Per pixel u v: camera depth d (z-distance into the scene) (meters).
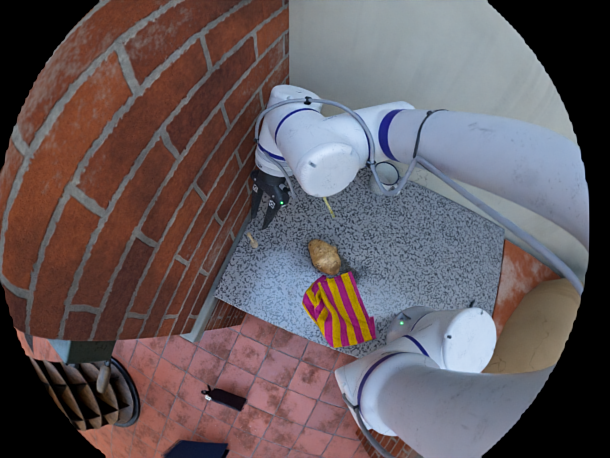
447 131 0.242
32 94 0.089
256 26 0.387
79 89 0.157
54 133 0.151
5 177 0.092
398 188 0.329
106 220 0.272
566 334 0.337
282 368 1.404
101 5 0.098
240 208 0.744
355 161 0.375
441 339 0.432
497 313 0.720
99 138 0.215
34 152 0.133
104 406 1.006
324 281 0.734
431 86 0.498
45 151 0.148
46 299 0.188
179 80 0.294
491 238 0.783
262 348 1.443
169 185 0.382
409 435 0.198
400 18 0.376
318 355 1.431
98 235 0.265
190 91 0.328
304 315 0.708
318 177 0.373
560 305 0.478
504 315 0.715
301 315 0.708
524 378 0.106
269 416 1.297
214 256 0.689
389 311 0.710
